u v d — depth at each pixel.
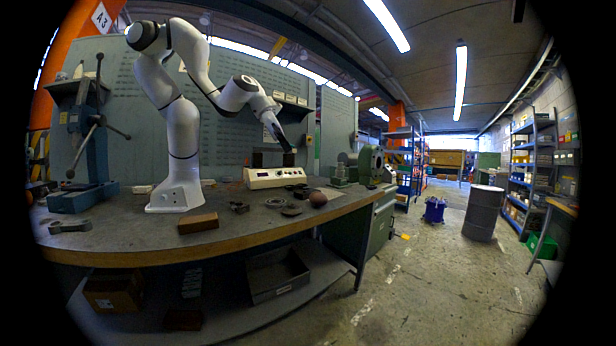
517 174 0.990
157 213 0.316
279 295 0.648
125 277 0.328
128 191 0.433
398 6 0.882
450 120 4.007
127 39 0.167
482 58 0.995
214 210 0.410
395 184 1.286
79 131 0.168
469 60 1.179
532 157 0.597
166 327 0.280
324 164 1.442
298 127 1.213
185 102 0.330
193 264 0.742
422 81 2.187
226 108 0.435
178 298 0.477
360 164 1.135
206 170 0.804
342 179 0.819
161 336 0.231
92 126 0.224
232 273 0.783
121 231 0.182
